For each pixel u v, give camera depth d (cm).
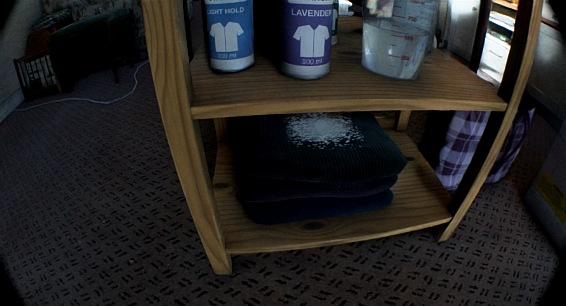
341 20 47.5
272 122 46.2
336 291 39.8
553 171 40.8
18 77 98.3
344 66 32.6
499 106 27.3
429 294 37.1
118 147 71.6
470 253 42.4
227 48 28.7
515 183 57.3
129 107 92.1
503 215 48.9
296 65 27.8
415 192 46.8
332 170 36.0
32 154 68.0
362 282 40.8
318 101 25.0
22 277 32.6
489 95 28.6
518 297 31.1
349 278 41.7
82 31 91.9
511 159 52.1
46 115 92.0
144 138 75.2
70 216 49.2
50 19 106.7
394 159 37.3
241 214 43.6
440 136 52.1
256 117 48.3
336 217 43.0
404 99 25.7
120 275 39.7
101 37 96.9
